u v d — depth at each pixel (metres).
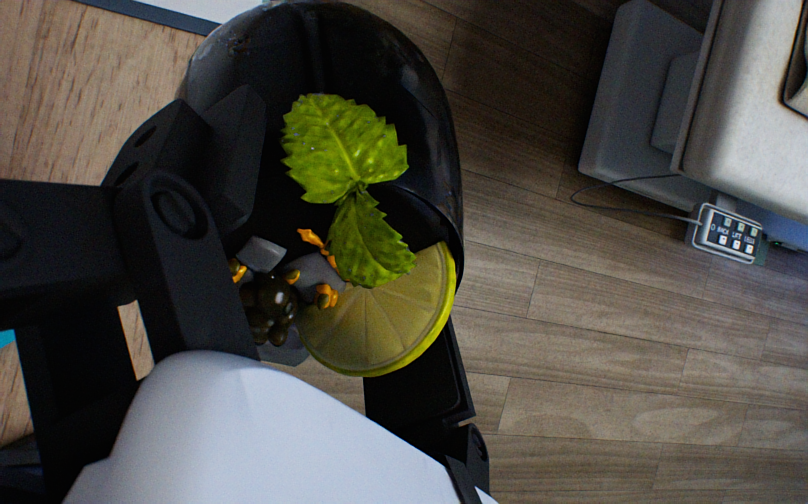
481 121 1.281
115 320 0.072
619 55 1.310
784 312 1.942
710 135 0.717
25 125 0.284
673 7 1.500
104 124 0.300
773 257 1.867
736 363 1.859
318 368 1.186
